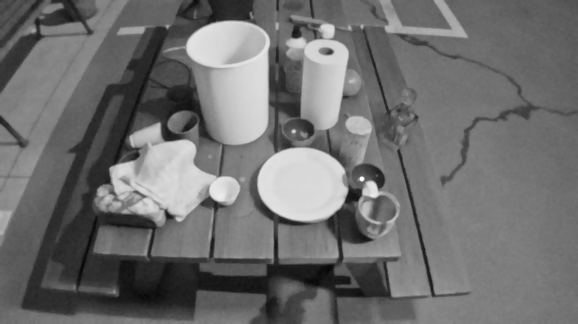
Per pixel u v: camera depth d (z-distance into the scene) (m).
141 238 0.834
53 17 2.965
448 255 1.120
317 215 0.844
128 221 0.823
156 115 1.095
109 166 1.336
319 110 1.002
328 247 0.827
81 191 1.262
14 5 1.844
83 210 1.211
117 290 1.056
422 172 1.332
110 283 1.050
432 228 1.183
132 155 0.937
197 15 1.451
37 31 2.667
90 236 1.156
